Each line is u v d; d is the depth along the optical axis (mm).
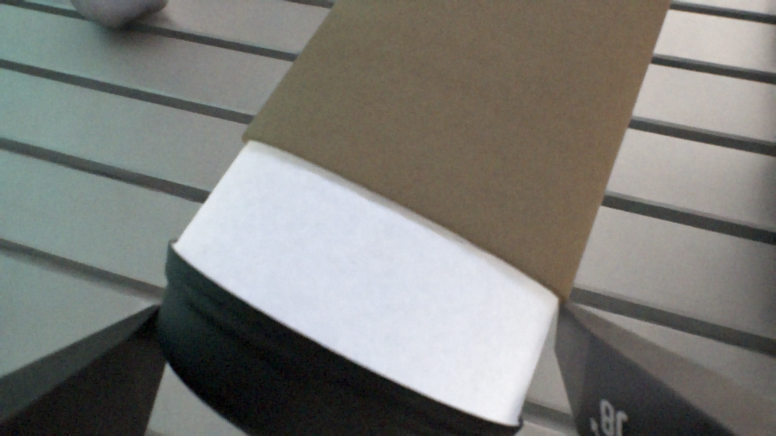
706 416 69
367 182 80
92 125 347
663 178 306
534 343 93
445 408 80
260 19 403
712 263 275
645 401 80
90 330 268
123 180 337
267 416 79
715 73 360
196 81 367
